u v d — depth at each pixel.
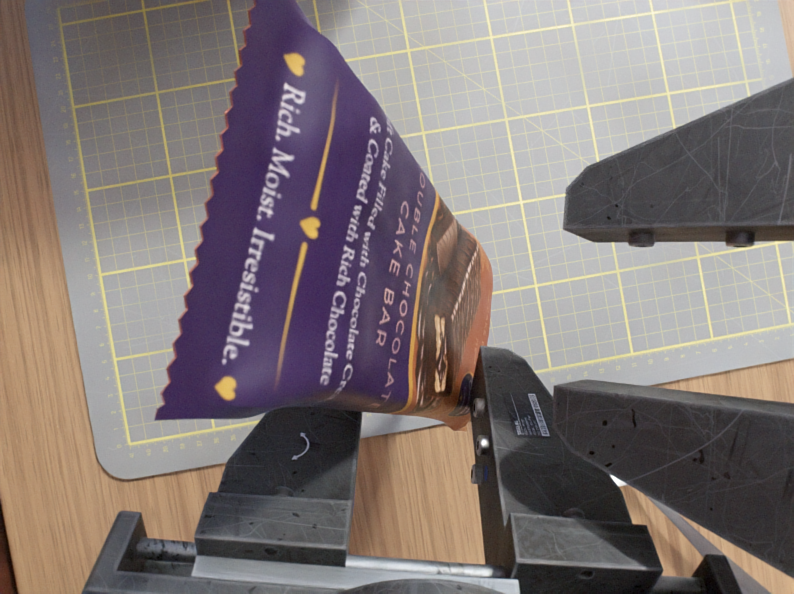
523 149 0.356
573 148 0.357
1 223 0.350
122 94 0.350
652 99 0.358
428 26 0.355
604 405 0.136
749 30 0.361
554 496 0.158
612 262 0.357
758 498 0.118
